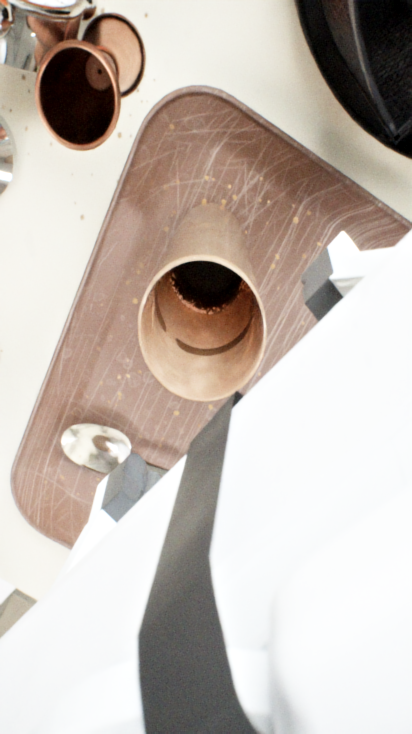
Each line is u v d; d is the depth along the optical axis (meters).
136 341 0.533
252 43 0.443
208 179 0.478
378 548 0.065
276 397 0.123
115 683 0.085
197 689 0.072
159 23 0.441
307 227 0.490
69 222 0.499
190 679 0.074
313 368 0.118
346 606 0.064
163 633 0.081
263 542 0.104
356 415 0.100
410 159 0.470
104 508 0.190
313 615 0.066
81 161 0.480
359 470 0.096
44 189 0.489
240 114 0.446
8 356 0.547
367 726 0.068
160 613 0.084
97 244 0.484
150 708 0.076
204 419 0.560
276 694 0.079
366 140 0.466
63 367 0.533
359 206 0.470
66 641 0.134
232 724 0.067
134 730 0.082
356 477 0.096
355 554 0.066
